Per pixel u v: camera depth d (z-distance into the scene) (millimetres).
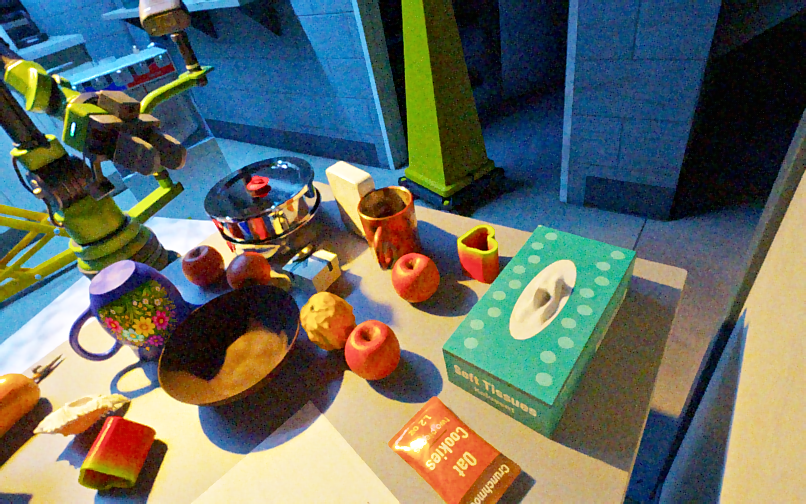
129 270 551
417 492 395
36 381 606
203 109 3204
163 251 861
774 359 338
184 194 2127
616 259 484
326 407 482
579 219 1752
